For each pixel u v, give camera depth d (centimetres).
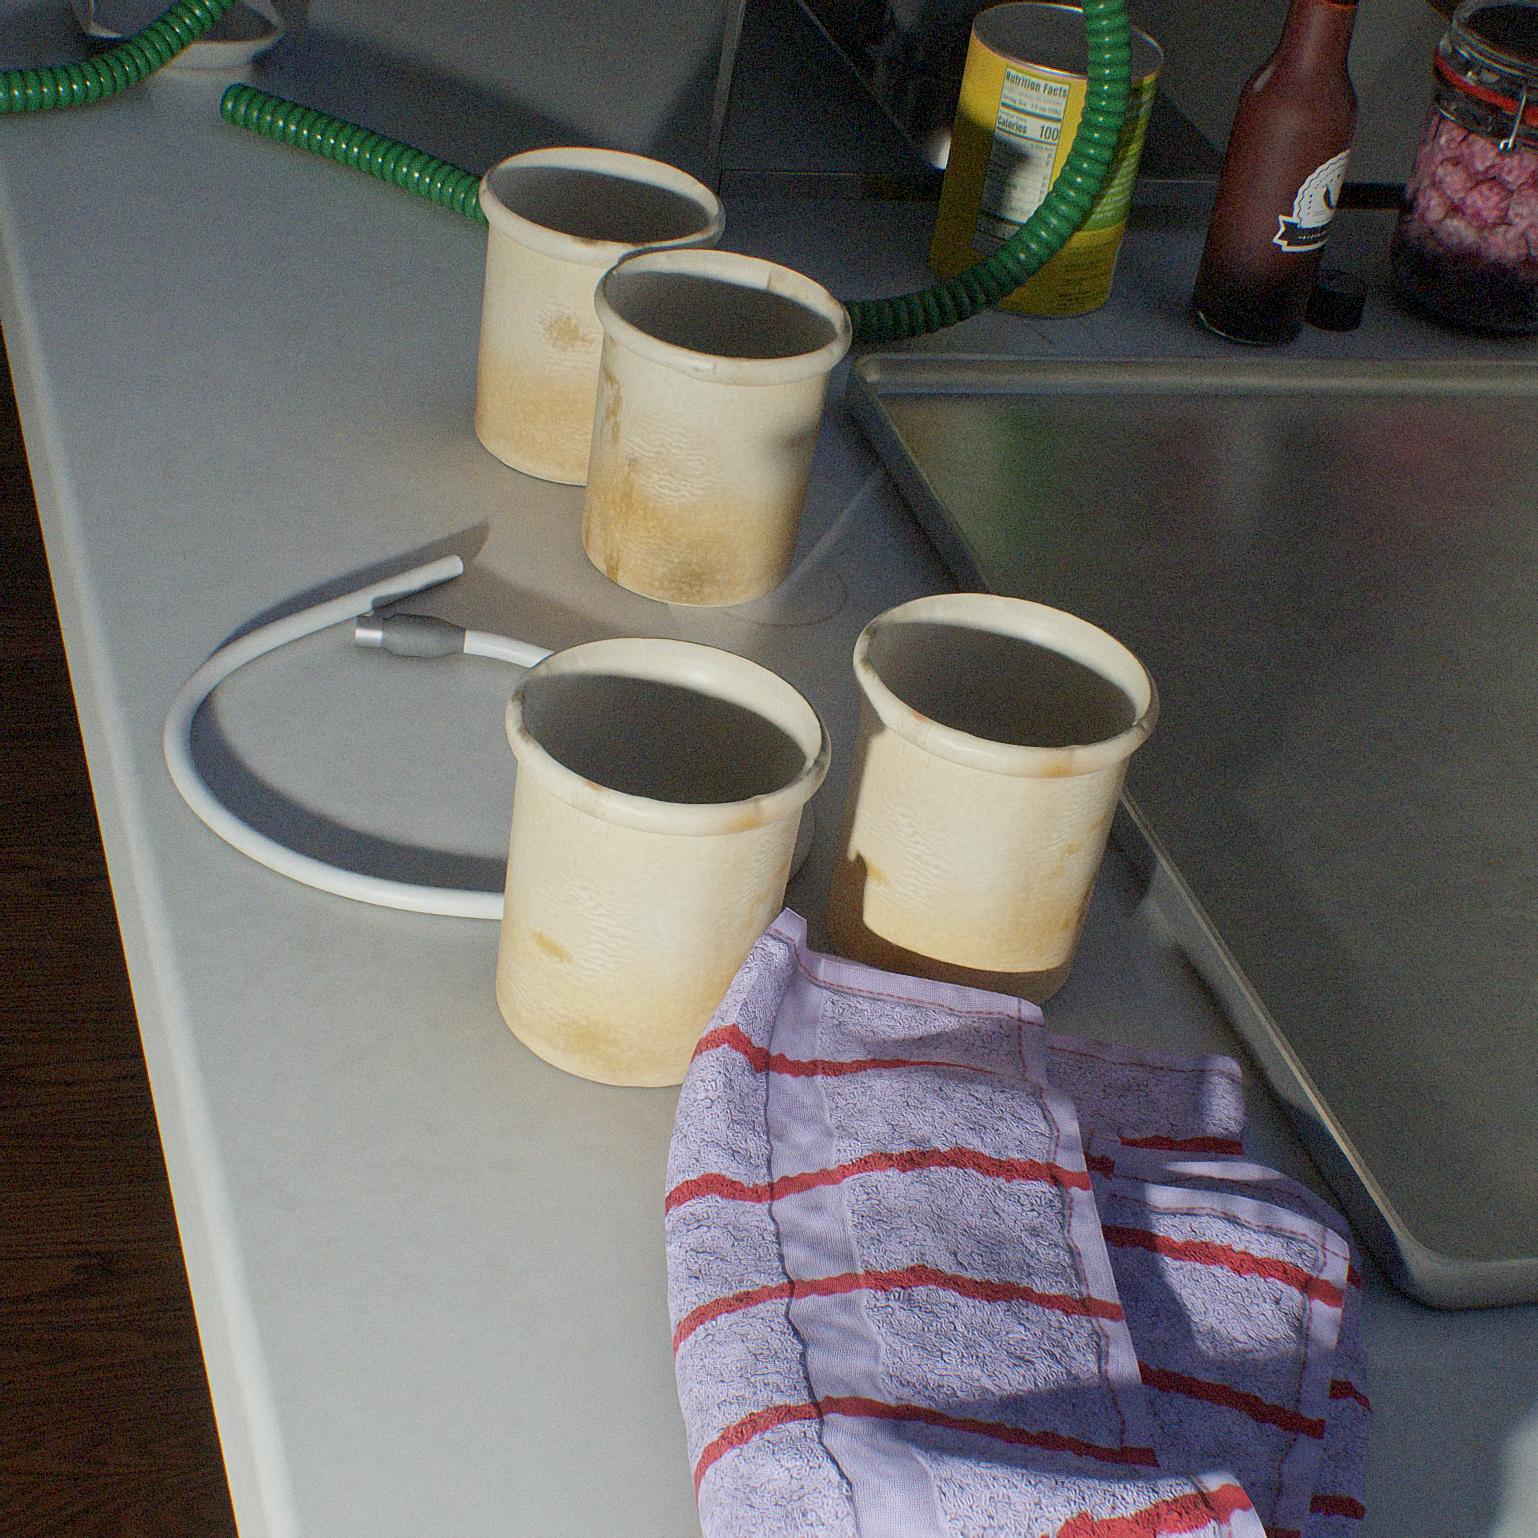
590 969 83.3
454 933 90.0
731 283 107.8
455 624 103.7
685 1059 85.2
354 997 87.0
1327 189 127.5
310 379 116.2
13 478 255.7
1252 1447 74.8
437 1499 72.5
